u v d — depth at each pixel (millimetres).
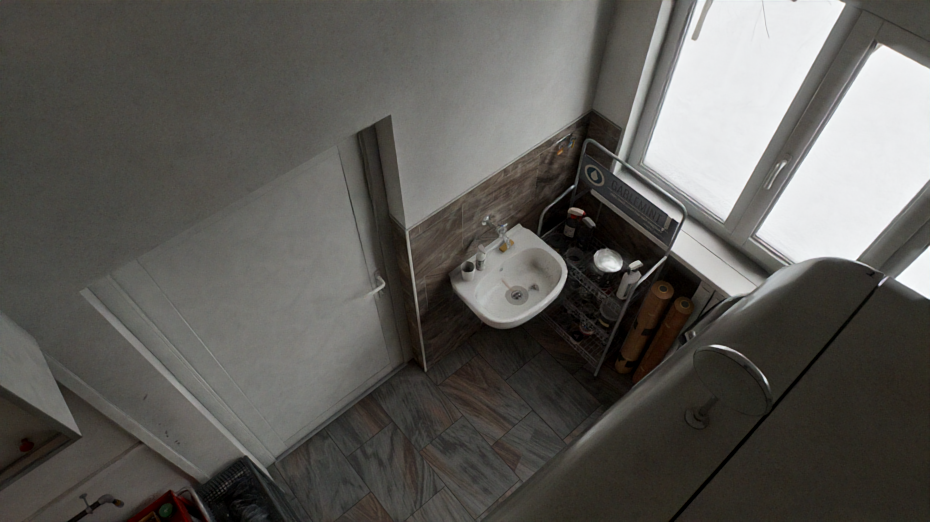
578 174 3114
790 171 2407
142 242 1692
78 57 1263
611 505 875
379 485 3381
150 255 1906
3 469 1423
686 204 3004
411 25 1846
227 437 2702
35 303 1579
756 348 1056
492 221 3049
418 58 1959
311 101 1777
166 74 1422
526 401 3654
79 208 1491
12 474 1407
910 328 1089
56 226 1480
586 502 881
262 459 3336
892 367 1030
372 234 2664
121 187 1535
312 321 2800
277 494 3190
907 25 1714
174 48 1394
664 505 873
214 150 1657
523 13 2166
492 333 3921
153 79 1408
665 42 2558
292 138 1820
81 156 1409
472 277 3057
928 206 2040
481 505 3313
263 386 2878
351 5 1650
